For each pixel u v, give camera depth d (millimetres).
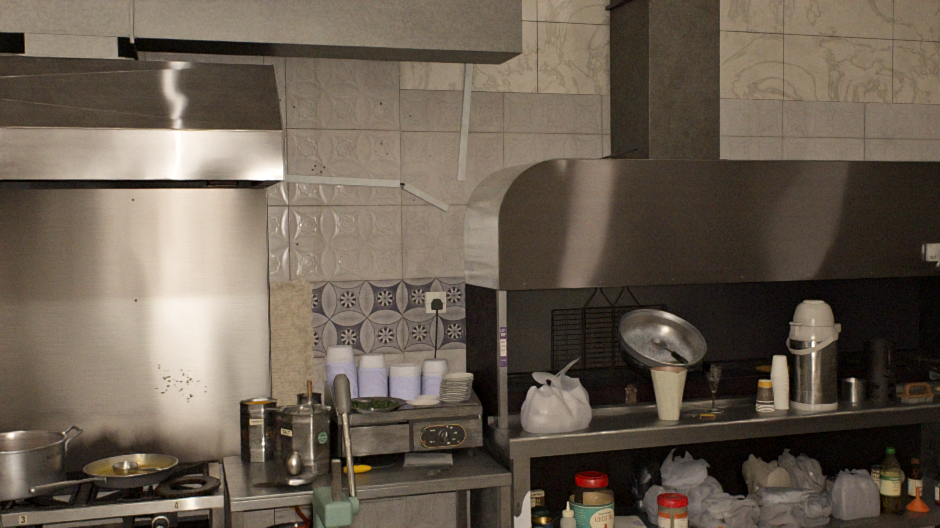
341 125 3809
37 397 3565
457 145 3991
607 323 4204
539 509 3781
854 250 4035
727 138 4354
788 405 3919
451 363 4025
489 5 3516
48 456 3259
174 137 2926
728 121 4352
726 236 3855
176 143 2929
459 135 3992
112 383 3640
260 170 3010
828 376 3870
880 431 4624
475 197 3935
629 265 3735
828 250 3998
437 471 3425
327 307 3825
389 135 3866
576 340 4165
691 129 3854
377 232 3870
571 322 4154
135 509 3161
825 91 4488
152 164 2911
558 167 3635
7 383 3533
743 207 3871
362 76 3824
